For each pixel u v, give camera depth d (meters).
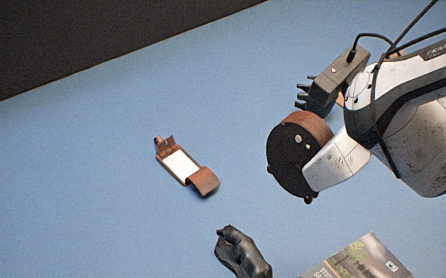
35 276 1.516
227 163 1.730
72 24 1.807
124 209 1.632
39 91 1.838
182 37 1.991
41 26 1.764
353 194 1.695
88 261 1.545
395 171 1.079
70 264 1.538
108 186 1.669
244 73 1.920
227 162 1.732
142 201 1.648
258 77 1.913
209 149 1.753
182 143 1.760
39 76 1.833
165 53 1.949
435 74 0.973
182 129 1.787
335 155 1.195
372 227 1.641
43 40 1.786
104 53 1.901
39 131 1.757
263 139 1.783
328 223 1.641
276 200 1.672
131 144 1.749
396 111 1.019
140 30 1.924
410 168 1.067
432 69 0.981
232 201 1.663
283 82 1.907
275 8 2.089
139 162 1.717
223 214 1.639
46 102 1.816
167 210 1.637
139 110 1.818
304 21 2.062
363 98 1.038
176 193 1.668
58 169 1.690
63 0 1.760
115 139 1.756
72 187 1.661
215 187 1.661
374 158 1.766
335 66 1.227
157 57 1.938
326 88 1.193
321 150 1.257
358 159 1.211
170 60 1.934
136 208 1.636
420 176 1.072
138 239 1.586
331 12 2.093
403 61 1.028
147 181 1.684
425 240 1.628
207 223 1.622
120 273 1.532
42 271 1.524
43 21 1.760
